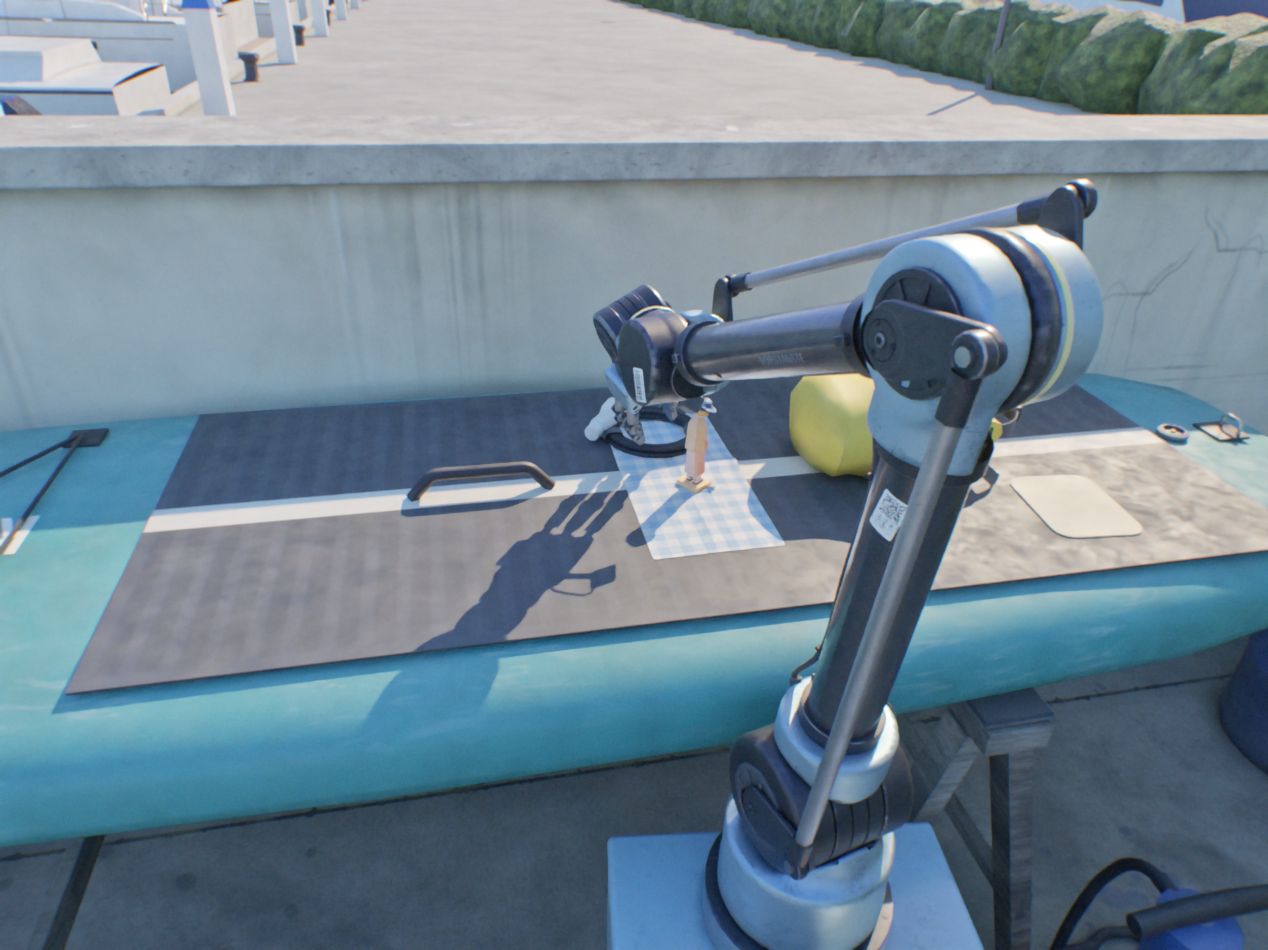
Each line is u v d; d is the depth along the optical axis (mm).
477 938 1548
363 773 871
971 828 1465
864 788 770
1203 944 1146
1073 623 1041
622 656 944
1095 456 1335
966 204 1606
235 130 1372
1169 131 1663
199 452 1269
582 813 1781
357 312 1470
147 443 1301
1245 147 1623
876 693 722
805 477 1256
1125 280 1765
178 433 1336
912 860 1018
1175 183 1676
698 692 929
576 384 1624
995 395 515
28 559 1045
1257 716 1923
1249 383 1978
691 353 856
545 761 919
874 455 654
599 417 1328
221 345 1451
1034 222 582
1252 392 1994
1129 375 1892
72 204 1300
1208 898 1153
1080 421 1439
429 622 961
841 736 631
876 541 639
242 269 1397
